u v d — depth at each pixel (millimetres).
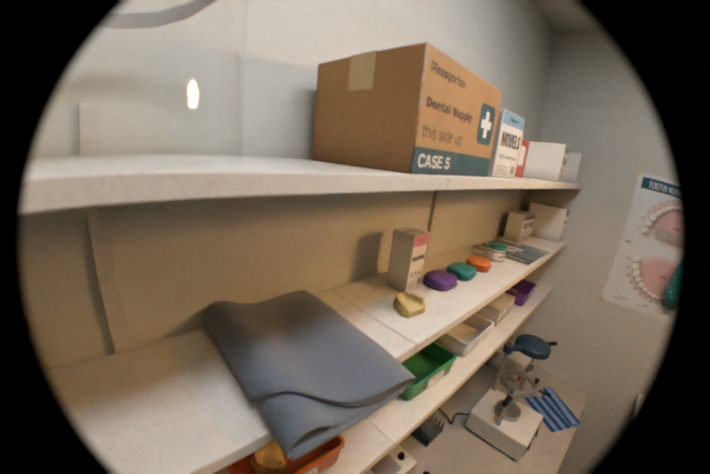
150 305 413
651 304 1085
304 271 599
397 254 662
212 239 452
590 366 1309
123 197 160
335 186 268
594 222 1242
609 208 1187
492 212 1193
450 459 977
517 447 948
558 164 935
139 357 382
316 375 364
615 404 1212
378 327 522
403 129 357
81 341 355
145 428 280
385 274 757
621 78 1044
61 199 138
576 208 1293
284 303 518
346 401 340
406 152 359
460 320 591
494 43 852
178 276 431
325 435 306
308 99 493
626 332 1176
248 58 406
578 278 1323
